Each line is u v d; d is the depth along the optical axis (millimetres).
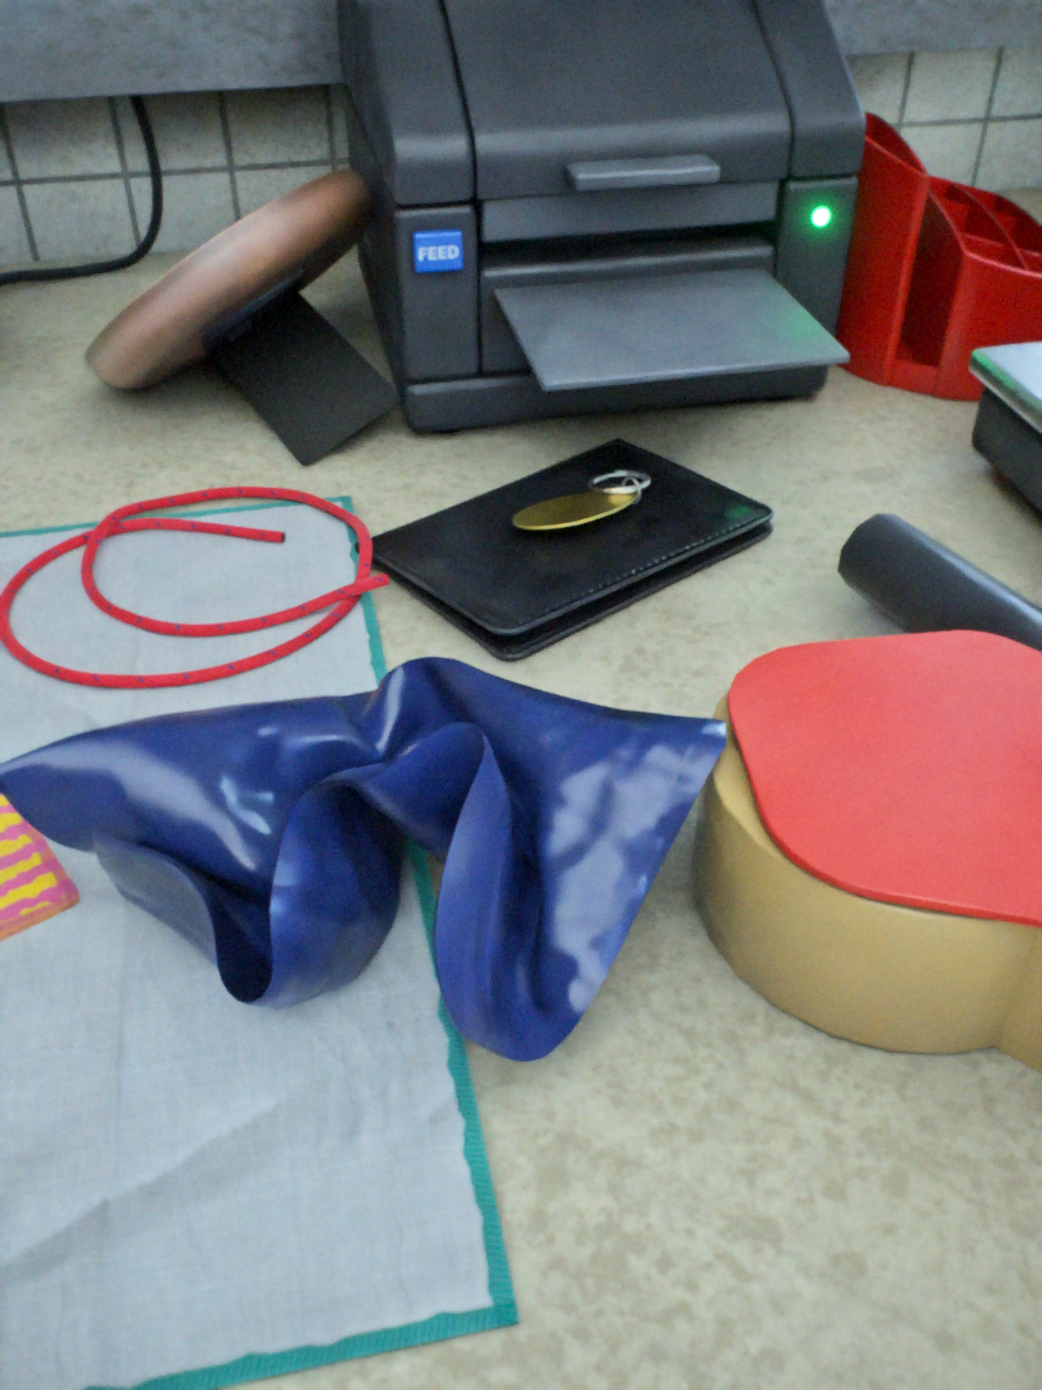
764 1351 262
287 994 293
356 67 583
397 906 341
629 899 313
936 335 605
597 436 581
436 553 481
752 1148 298
